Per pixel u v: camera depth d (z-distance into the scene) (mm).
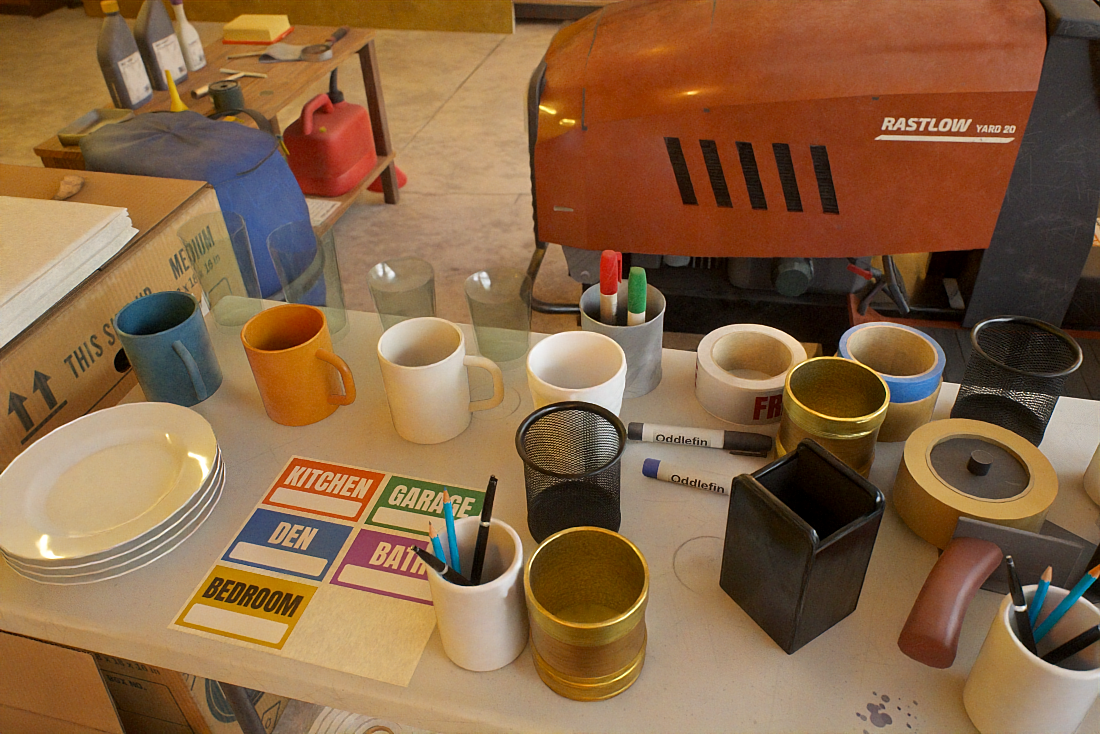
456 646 623
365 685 635
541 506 763
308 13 4406
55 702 1091
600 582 659
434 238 2660
